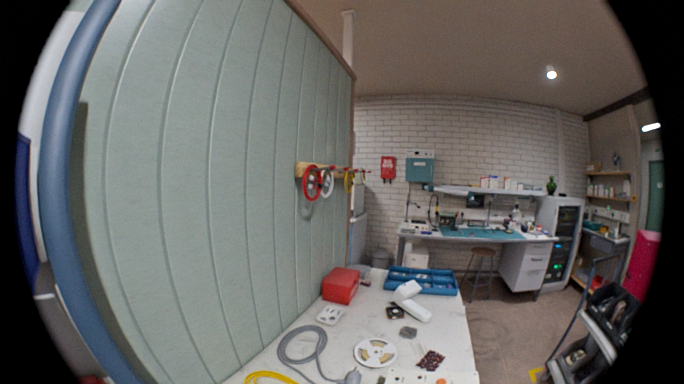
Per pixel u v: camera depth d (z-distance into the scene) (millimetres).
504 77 1454
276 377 327
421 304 674
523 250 1452
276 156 506
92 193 121
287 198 561
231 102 352
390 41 1364
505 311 1378
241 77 363
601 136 965
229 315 348
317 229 737
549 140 1700
